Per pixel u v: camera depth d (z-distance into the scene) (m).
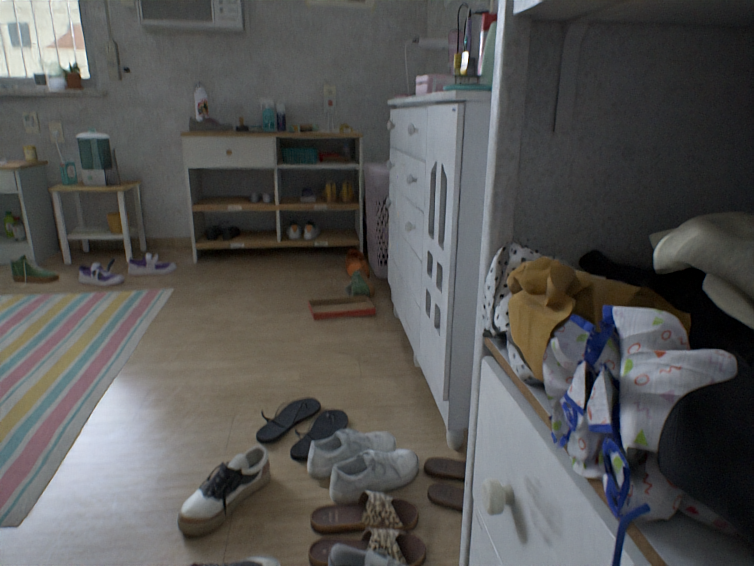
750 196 0.757
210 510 1.154
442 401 1.457
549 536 0.543
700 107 0.709
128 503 1.234
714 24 0.673
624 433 0.398
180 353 1.993
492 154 0.678
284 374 1.844
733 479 0.344
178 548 1.109
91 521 1.179
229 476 1.210
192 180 3.123
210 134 2.953
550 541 0.541
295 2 3.166
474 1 2.133
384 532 1.080
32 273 2.783
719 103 0.710
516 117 0.654
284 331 2.202
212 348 2.038
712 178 0.742
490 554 0.741
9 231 3.209
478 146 1.189
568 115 0.686
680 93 0.700
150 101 3.229
